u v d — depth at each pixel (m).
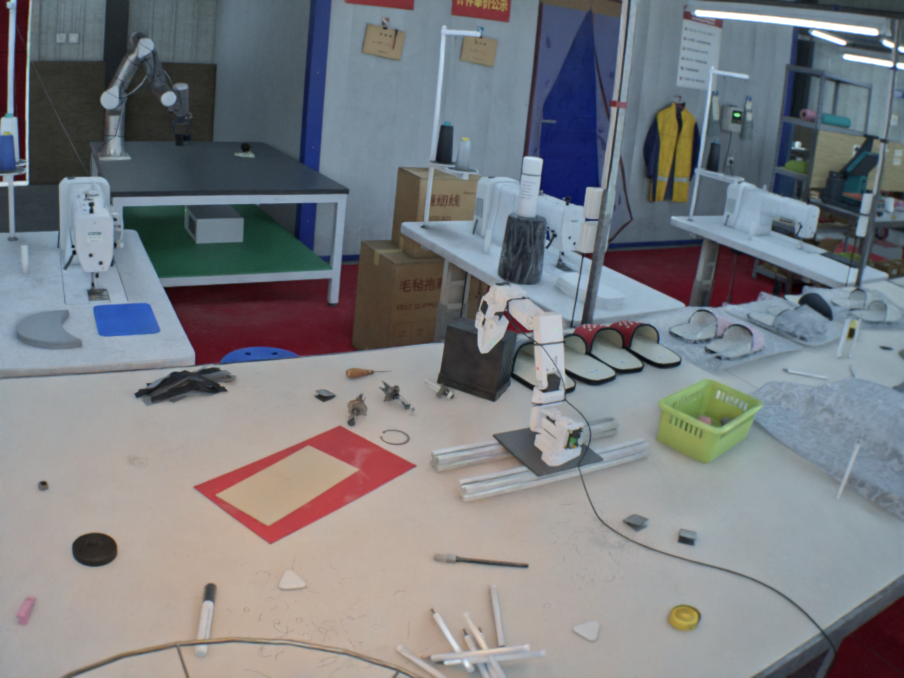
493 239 3.052
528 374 1.754
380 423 1.510
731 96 6.376
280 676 0.834
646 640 0.903
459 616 0.965
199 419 1.462
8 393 1.467
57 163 6.919
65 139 6.888
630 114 5.926
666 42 5.888
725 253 6.391
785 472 1.343
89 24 6.804
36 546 1.018
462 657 0.851
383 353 1.859
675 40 5.923
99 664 0.654
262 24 5.783
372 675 0.847
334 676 0.841
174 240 4.577
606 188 2.010
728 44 6.198
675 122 6.003
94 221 2.029
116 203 3.709
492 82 5.335
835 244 5.576
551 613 0.971
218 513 1.166
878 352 2.025
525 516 1.213
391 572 1.056
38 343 1.722
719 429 1.352
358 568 1.061
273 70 5.537
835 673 1.609
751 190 3.676
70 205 2.245
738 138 6.557
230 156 4.952
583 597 1.004
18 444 1.286
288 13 5.187
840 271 3.060
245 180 4.196
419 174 3.437
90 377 1.586
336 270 4.302
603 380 1.746
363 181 5.154
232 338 3.786
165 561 1.032
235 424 1.457
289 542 1.110
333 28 4.771
